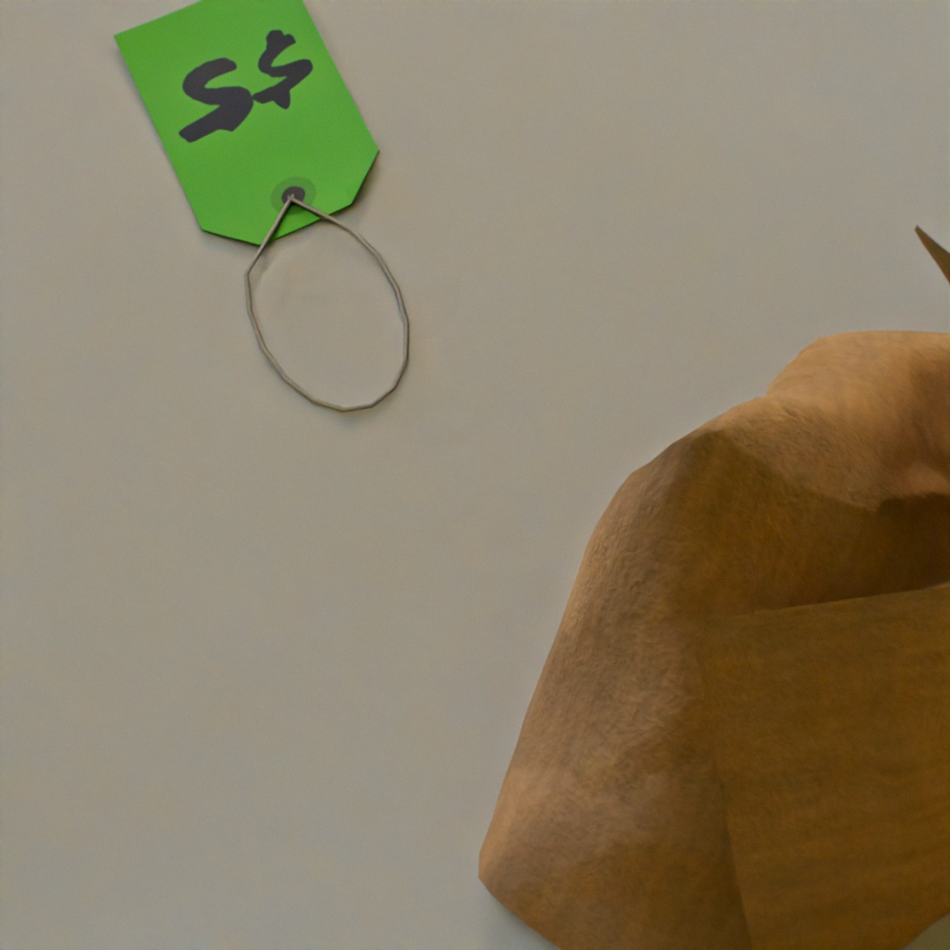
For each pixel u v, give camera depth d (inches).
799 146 16.77
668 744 13.92
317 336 16.64
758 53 17.17
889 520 14.04
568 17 17.55
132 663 15.72
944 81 16.84
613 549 14.17
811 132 16.81
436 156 17.17
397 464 16.10
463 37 17.60
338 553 15.87
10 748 15.58
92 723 15.57
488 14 17.66
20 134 17.78
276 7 17.94
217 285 16.94
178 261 17.08
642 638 14.00
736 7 17.37
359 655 15.52
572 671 14.37
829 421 14.25
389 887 14.79
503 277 16.64
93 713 15.60
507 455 16.01
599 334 16.33
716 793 13.85
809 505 13.83
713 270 16.42
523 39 17.52
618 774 14.07
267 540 15.98
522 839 14.40
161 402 16.58
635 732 14.03
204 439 16.40
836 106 16.87
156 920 14.91
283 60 17.72
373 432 16.24
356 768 15.17
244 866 14.99
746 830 13.42
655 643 13.95
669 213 16.68
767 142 16.82
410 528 15.87
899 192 16.49
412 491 15.99
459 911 14.66
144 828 15.20
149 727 15.50
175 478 16.30
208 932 14.83
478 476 15.97
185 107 17.65
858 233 16.39
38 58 18.08
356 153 17.23
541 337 16.38
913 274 16.19
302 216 17.07
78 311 17.01
